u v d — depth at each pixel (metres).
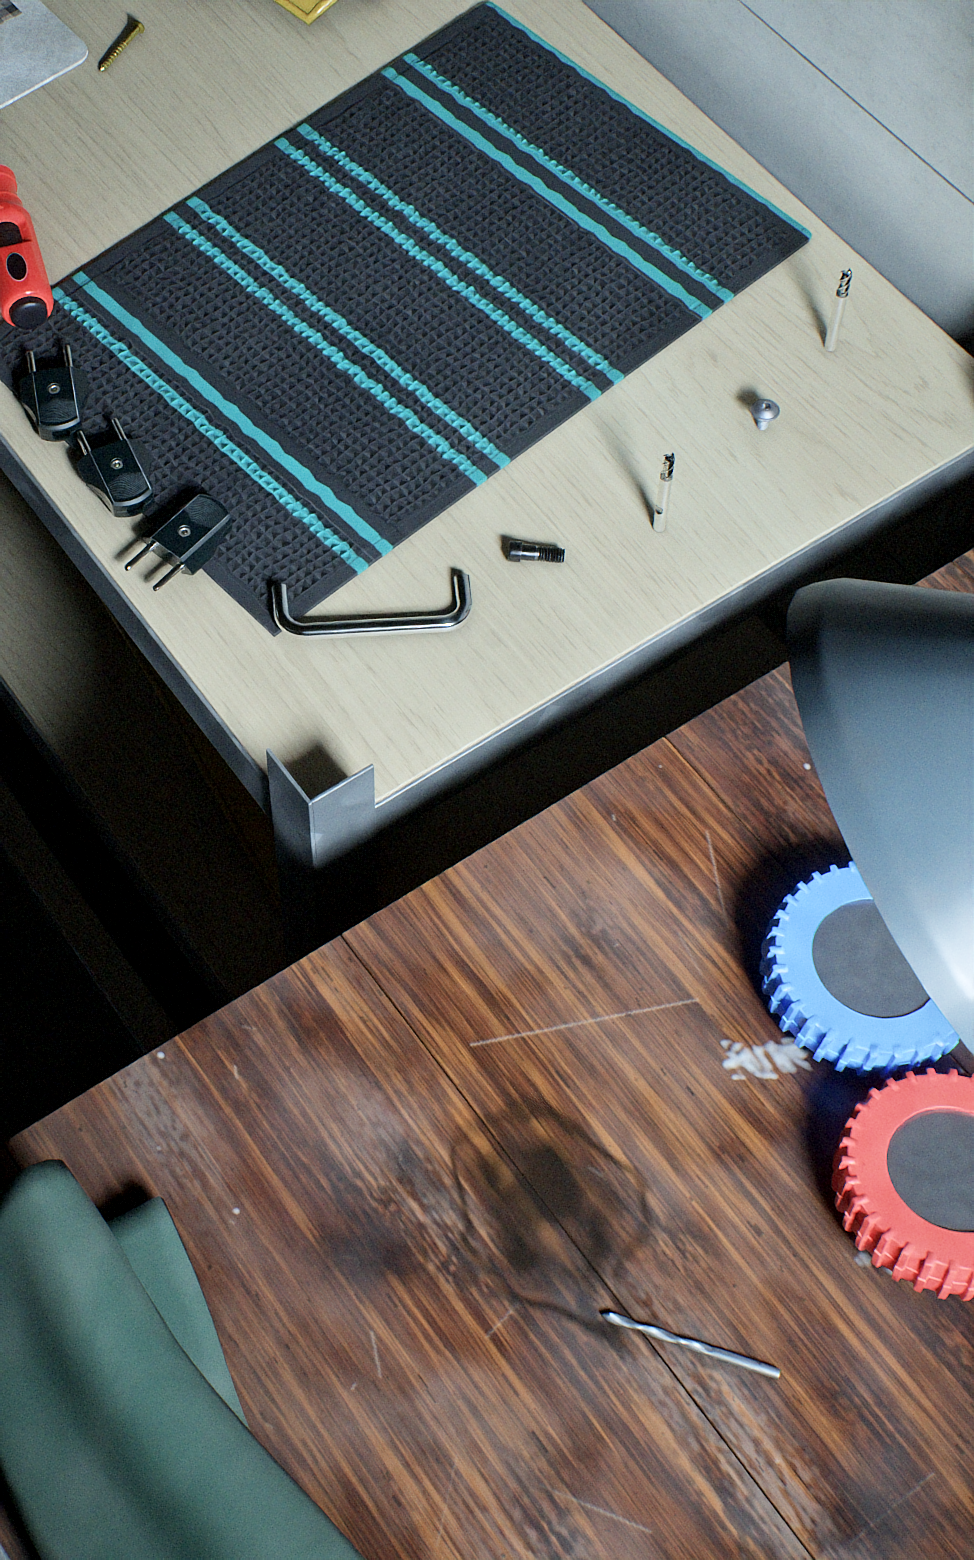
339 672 1.174
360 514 1.221
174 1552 0.885
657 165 1.339
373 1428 0.939
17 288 1.277
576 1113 1.004
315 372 1.272
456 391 1.260
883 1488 0.919
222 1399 0.912
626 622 1.181
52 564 1.661
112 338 1.292
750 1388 0.941
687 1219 0.978
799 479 1.222
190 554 1.198
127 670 1.611
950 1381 0.938
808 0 1.268
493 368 1.267
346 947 1.050
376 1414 0.942
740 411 1.248
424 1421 0.940
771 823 1.072
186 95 1.391
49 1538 0.904
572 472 1.232
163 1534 0.889
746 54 1.341
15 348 1.292
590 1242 0.974
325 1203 0.989
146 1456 0.891
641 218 1.318
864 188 1.307
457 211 1.328
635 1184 0.986
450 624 1.177
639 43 1.429
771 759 1.090
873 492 1.216
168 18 1.426
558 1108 1.006
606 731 1.567
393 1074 1.017
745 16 1.324
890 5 1.213
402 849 1.528
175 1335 0.951
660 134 1.351
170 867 1.529
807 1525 0.913
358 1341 0.958
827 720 0.524
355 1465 0.932
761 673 1.585
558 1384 0.945
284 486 1.233
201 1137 1.007
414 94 1.378
